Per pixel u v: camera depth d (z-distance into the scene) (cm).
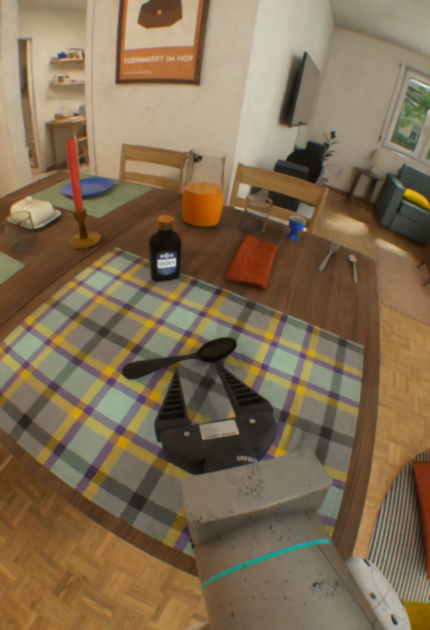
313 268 68.6
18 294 50.1
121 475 30.5
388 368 143.1
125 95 111.4
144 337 46.8
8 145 165.0
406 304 190.0
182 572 68.7
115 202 83.1
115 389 39.2
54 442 31.8
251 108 107.8
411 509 85.0
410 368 144.6
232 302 55.5
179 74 95.3
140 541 25.1
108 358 42.8
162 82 99.5
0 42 96.9
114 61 98.7
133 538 25.2
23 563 58.1
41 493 79.3
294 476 15.4
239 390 33.6
